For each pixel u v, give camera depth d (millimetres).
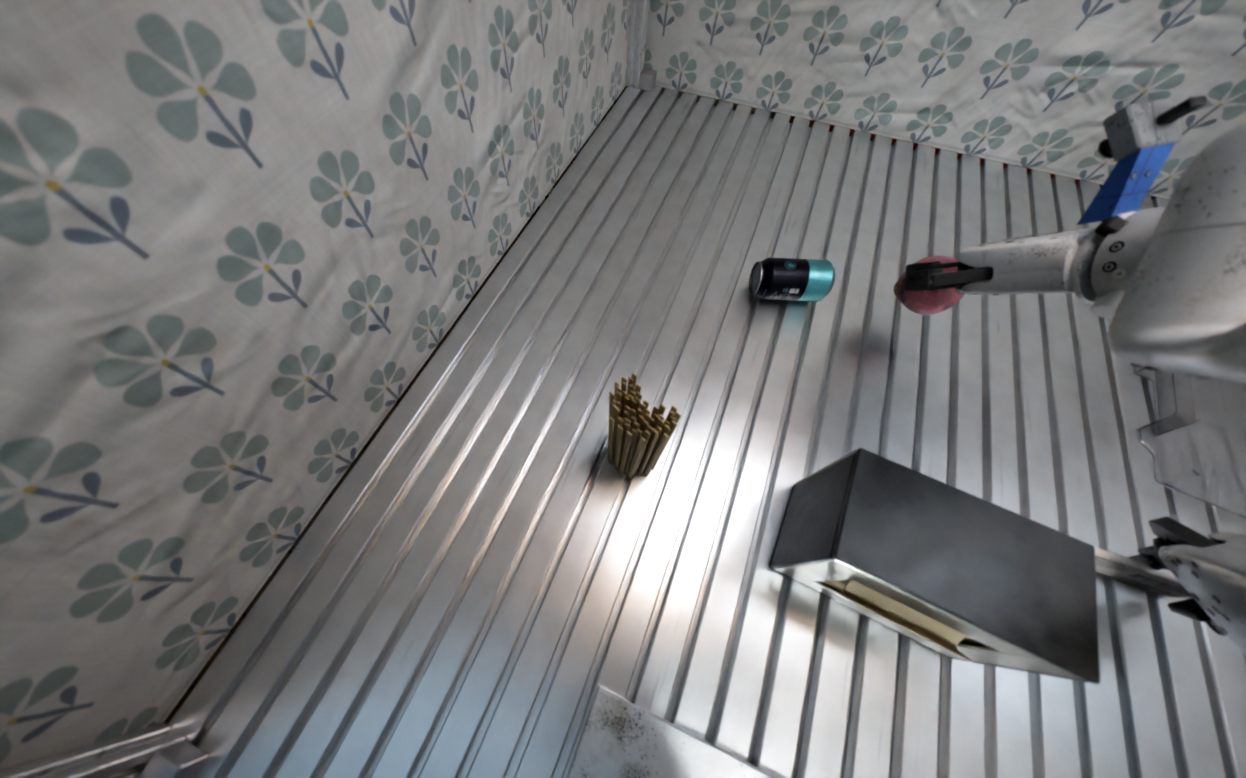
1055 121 657
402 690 374
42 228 200
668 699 371
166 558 313
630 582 418
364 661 384
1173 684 376
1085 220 337
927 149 744
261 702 370
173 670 354
